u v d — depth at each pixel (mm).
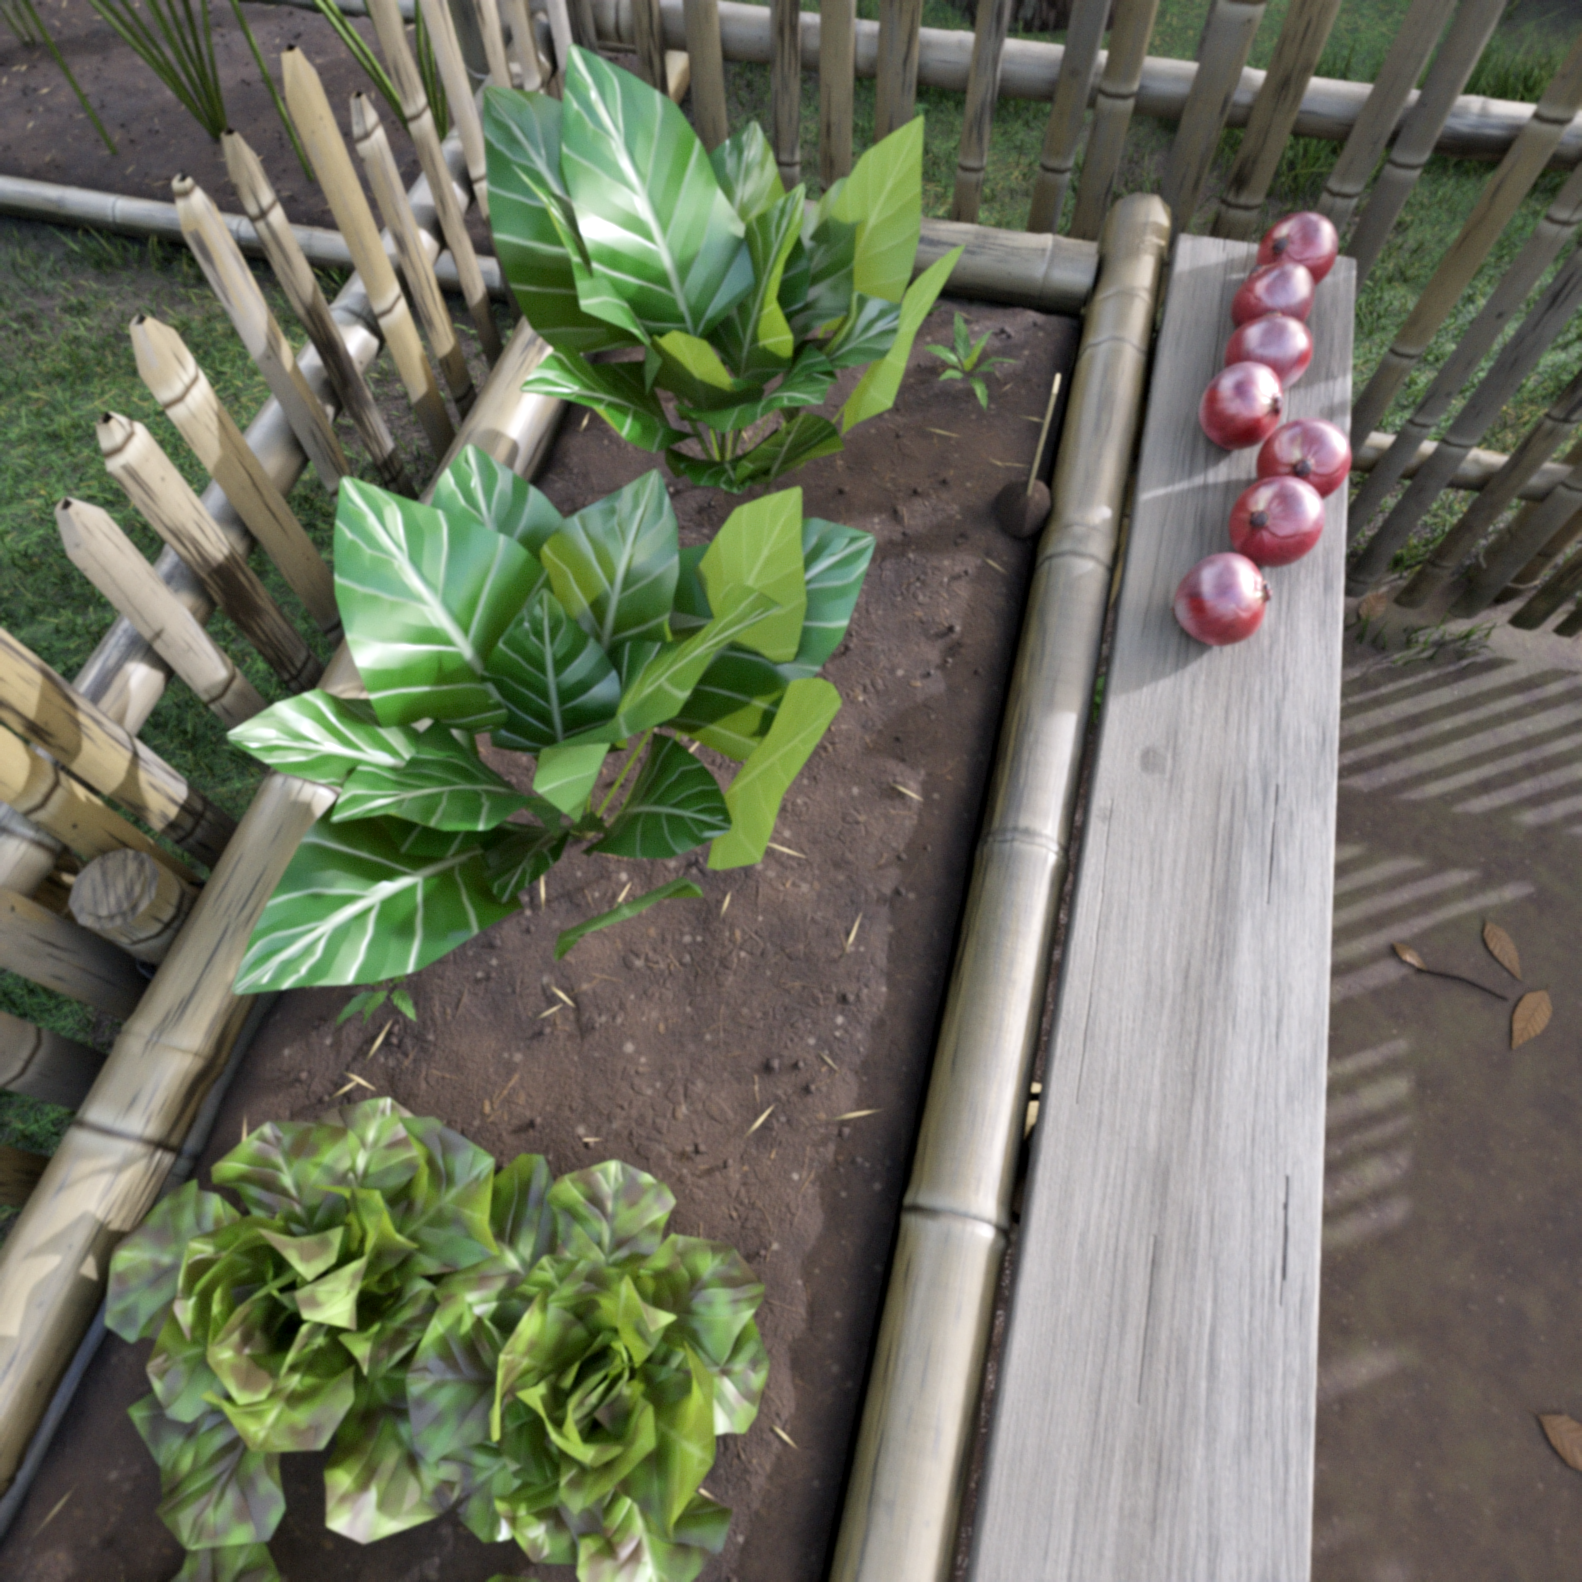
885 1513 652
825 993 832
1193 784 873
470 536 751
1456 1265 1359
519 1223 732
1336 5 1100
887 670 976
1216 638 897
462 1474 659
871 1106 803
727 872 883
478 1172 715
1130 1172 735
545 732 807
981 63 1229
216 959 827
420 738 759
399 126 2427
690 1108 799
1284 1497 648
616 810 914
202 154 2381
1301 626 944
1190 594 894
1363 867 1613
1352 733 1721
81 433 2087
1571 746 1703
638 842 749
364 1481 635
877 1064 812
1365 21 2661
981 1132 753
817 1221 761
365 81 2505
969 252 1204
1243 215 1301
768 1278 744
